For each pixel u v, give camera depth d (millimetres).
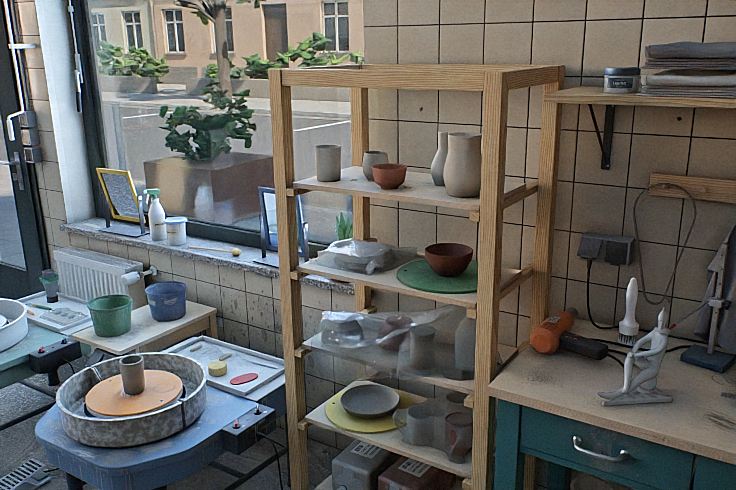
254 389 2394
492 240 1707
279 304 2855
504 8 2037
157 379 2332
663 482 1565
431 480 2232
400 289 1915
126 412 2126
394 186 1918
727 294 1848
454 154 1786
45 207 3626
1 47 3439
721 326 1838
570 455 1678
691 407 1618
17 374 2726
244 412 2267
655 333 1657
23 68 3409
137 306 3250
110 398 2212
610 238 1992
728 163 1815
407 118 2307
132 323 2875
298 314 2177
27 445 2950
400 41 2250
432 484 2239
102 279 3283
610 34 1895
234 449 2161
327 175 2032
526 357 1882
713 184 1830
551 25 1975
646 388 1662
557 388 1714
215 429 2170
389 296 2532
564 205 2085
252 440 2206
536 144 2086
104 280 3283
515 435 1746
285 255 2103
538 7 1983
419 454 2049
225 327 3077
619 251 1969
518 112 2092
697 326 1872
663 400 1640
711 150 1829
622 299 2059
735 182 1800
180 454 2056
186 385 2444
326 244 2888
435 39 2181
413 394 2397
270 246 2885
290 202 2062
